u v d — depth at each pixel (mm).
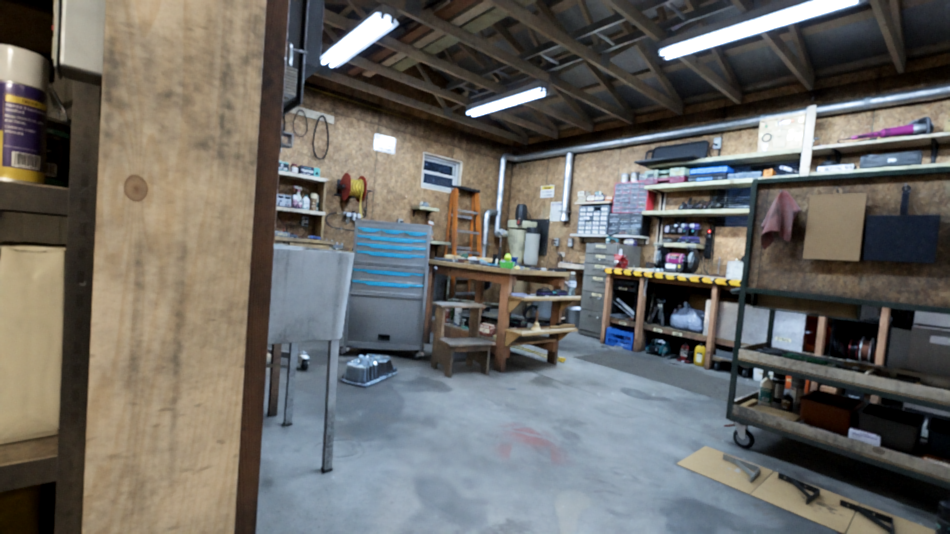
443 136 6197
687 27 3662
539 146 6682
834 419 2095
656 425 2466
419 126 5930
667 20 3393
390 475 1692
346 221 5380
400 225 3459
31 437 722
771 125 4055
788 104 4213
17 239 1835
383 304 3427
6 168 639
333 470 1694
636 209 5397
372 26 3343
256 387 581
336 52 3864
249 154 500
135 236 440
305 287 1556
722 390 3307
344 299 1660
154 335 458
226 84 480
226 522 519
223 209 488
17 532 927
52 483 1299
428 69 5943
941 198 1731
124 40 422
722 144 4660
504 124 6850
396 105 5680
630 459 2006
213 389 497
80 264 681
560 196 6331
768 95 4346
